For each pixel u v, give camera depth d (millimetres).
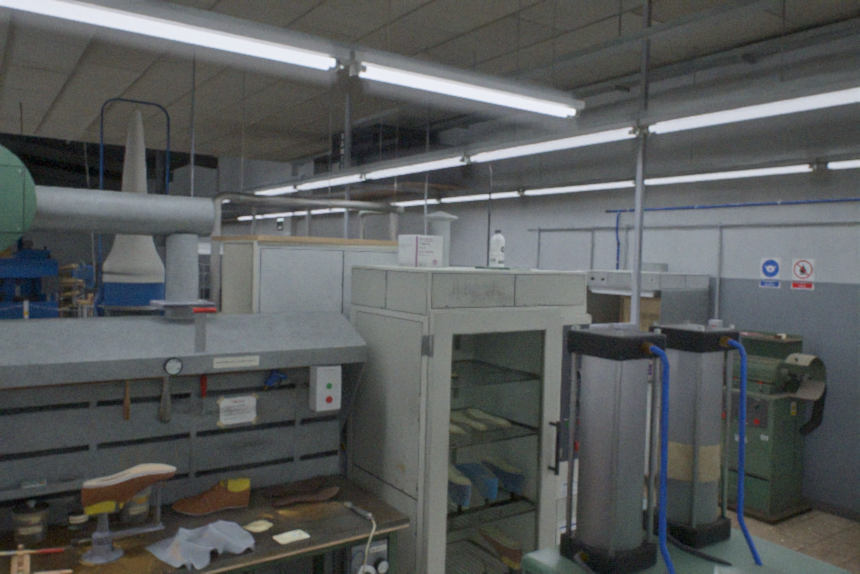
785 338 5118
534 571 873
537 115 7747
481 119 8380
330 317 2980
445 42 5643
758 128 5582
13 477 2344
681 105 3453
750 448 5016
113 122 9748
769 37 5319
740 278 5700
